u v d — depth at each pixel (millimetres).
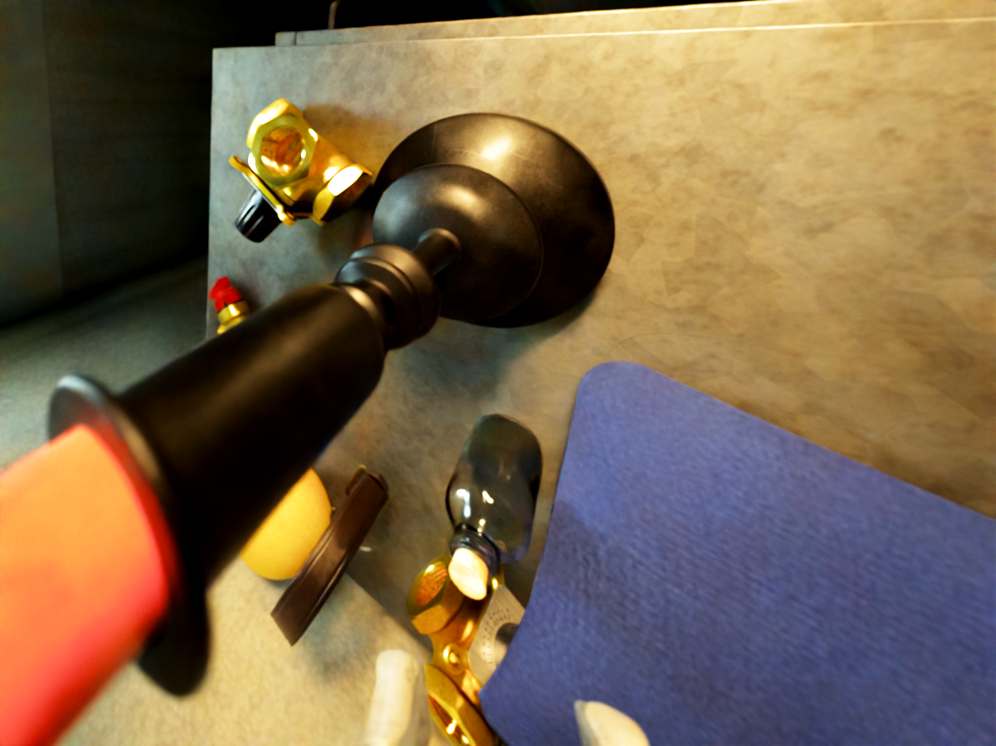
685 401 182
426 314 134
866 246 155
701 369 191
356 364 94
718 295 183
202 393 71
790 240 167
